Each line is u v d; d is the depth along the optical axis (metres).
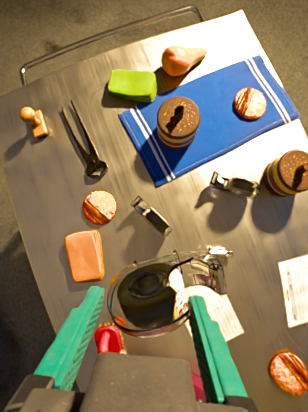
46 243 0.525
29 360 1.337
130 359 0.076
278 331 0.492
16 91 0.565
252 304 0.501
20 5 1.575
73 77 0.563
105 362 0.073
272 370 0.476
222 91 0.547
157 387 0.064
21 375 1.330
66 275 0.517
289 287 0.500
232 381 0.103
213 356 0.121
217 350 0.126
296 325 0.492
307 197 0.520
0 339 1.354
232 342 0.494
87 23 1.550
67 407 0.076
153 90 0.533
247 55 0.558
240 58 0.557
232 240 0.515
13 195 0.538
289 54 1.488
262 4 1.528
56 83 0.563
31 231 0.529
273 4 1.525
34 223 0.530
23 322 1.362
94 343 0.501
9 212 1.431
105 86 0.558
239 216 0.520
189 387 0.065
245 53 0.559
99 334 0.459
